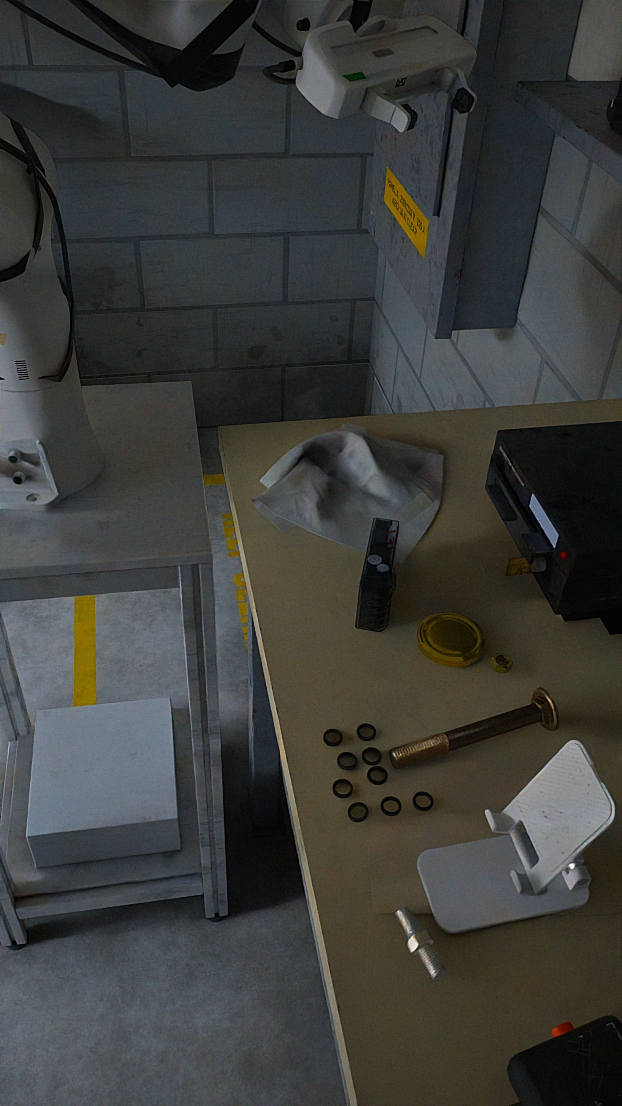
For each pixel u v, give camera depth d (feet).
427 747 2.574
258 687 4.803
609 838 2.459
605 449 3.280
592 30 4.270
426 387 7.279
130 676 6.654
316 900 2.286
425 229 5.347
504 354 5.670
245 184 7.661
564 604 2.978
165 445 3.879
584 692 2.853
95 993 4.930
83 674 6.645
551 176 4.820
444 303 5.228
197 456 3.827
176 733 5.679
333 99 2.707
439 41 2.949
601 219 4.360
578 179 4.538
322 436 3.621
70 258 7.791
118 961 5.067
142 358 8.550
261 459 3.740
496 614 3.104
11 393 3.299
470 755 2.637
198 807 4.450
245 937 5.204
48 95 6.928
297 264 8.231
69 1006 4.872
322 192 7.835
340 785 2.549
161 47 2.893
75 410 3.479
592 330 4.546
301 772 2.577
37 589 3.344
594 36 4.258
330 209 7.949
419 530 3.426
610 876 2.373
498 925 2.257
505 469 3.307
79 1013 4.848
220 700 6.520
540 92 3.087
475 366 6.177
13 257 2.749
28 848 5.035
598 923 2.273
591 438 3.332
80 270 7.877
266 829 5.723
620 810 2.528
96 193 7.476
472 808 2.501
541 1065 1.935
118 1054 4.702
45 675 6.624
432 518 3.484
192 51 2.883
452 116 4.960
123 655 6.807
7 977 4.974
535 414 4.105
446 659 2.891
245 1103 4.556
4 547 3.332
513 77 4.499
